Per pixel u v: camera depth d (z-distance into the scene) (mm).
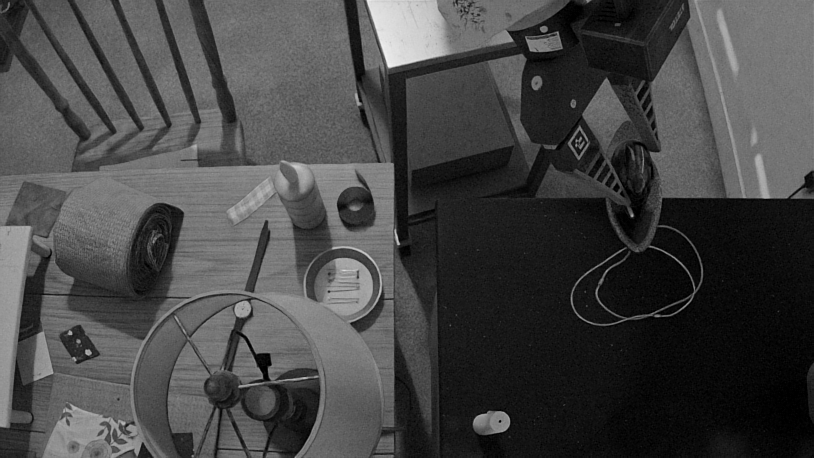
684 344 653
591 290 676
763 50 1397
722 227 697
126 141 1207
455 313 671
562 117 412
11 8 1945
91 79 1788
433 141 1336
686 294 672
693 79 1754
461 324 667
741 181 1546
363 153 1683
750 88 1482
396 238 1509
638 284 677
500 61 1774
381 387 559
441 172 1366
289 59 1787
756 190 1480
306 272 795
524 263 688
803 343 648
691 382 639
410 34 820
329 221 835
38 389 761
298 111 1729
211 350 780
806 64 1213
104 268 732
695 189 1637
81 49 1829
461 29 353
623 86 464
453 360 654
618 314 667
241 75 1773
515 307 672
